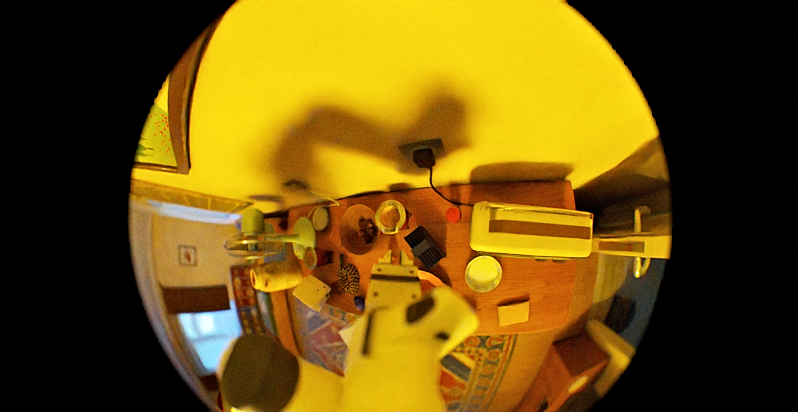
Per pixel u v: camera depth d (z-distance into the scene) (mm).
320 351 1680
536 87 96
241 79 68
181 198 308
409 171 378
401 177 419
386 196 547
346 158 302
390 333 108
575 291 717
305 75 102
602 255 618
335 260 609
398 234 515
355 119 188
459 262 432
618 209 414
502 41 60
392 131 220
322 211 667
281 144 217
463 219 441
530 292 334
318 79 112
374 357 92
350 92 139
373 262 539
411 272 225
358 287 548
